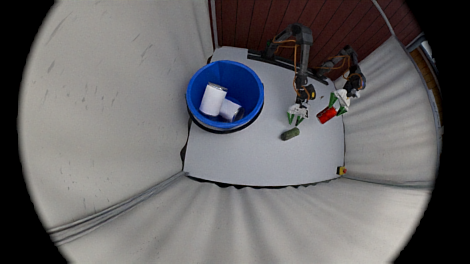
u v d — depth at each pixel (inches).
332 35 17.36
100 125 3.32
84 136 2.00
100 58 2.22
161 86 10.30
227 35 33.85
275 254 3.03
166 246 2.87
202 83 14.83
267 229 6.32
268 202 12.79
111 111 4.30
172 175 15.04
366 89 12.36
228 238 5.32
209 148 20.41
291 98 23.85
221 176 19.13
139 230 3.14
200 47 17.94
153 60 7.47
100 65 2.45
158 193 9.57
